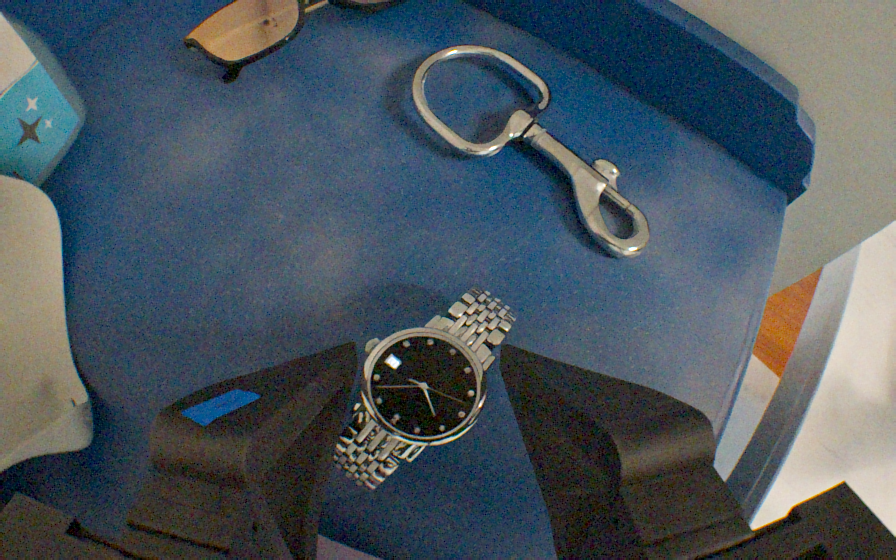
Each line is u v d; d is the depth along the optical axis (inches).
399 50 9.07
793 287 41.03
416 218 7.22
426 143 7.98
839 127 8.18
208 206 6.63
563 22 9.30
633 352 6.61
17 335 4.30
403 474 5.18
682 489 2.34
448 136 7.54
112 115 7.11
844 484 2.09
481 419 5.77
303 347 5.85
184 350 5.38
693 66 8.30
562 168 7.83
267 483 3.16
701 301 7.24
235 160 7.16
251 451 2.23
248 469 2.14
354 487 4.95
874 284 10.92
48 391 4.08
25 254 4.88
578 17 9.00
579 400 3.31
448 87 8.74
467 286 6.78
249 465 2.16
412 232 7.08
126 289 5.57
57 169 6.23
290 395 3.09
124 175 6.54
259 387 3.11
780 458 8.01
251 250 6.42
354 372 5.02
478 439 5.61
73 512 3.45
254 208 6.79
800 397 9.26
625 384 3.58
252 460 2.22
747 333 7.05
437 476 5.24
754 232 8.20
